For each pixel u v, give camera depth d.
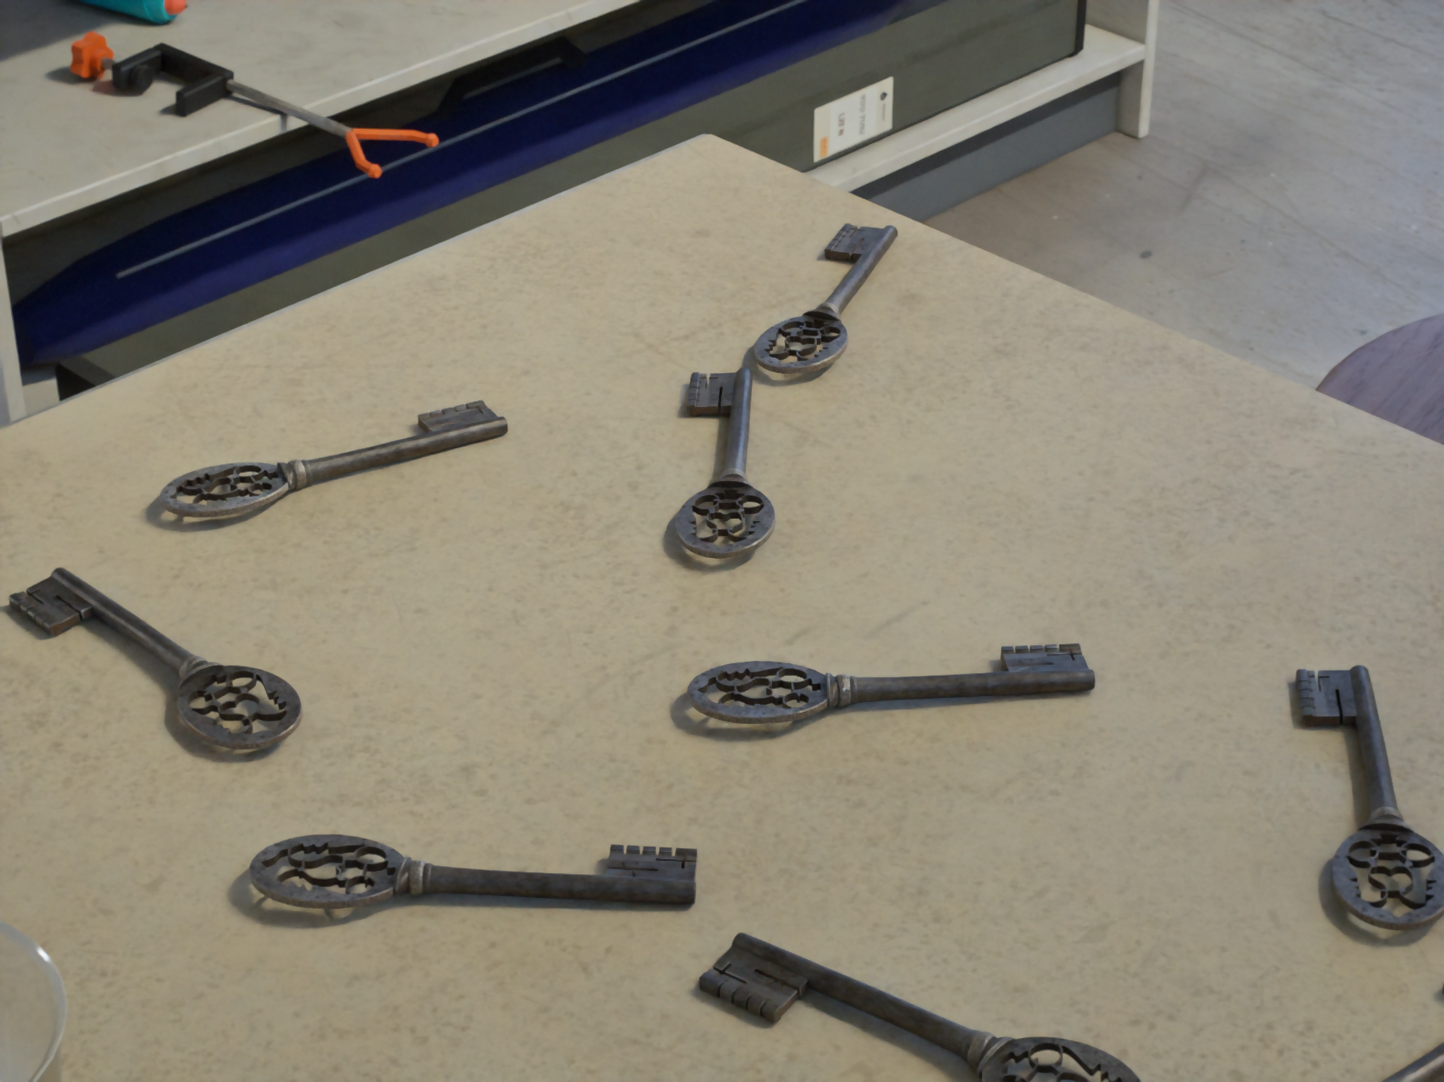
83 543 1.046
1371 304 3.157
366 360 1.158
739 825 0.910
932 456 1.096
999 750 0.943
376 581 1.026
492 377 1.146
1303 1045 0.827
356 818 0.914
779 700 0.955
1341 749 0.943
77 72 2.603
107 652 0.990
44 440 1.107
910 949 0.861
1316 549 1.042
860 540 1.047
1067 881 0.887
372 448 1.085
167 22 2.730
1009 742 0.946
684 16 3.270
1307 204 3.360
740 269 1.222
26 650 0.991
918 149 3.211
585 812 0.916
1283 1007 0.840
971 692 0.962
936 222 3.323
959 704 0.964
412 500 1.070
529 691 0.970
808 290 1.207
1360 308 3.150
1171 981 0.849
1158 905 0.878
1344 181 3.410
